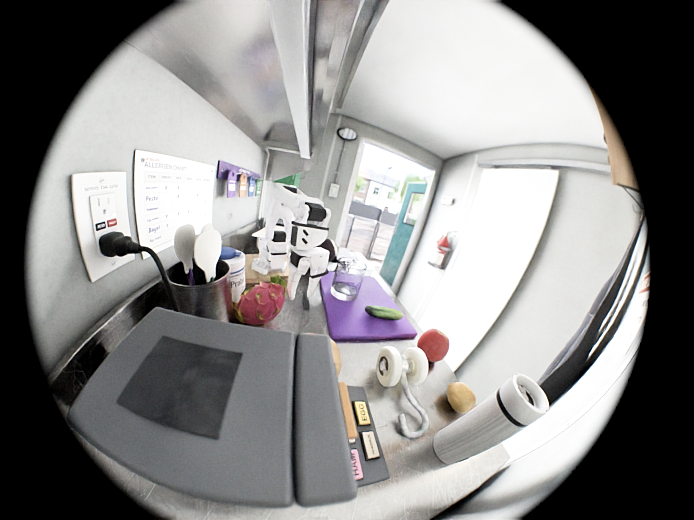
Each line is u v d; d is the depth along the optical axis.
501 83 0.362
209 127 0.224
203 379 0.076
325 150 1.352
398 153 1.436
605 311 0.122
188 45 0.067
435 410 0.195
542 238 0.627
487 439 0.090
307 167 0.705
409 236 2.397
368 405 0.182
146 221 0.153
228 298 0.223
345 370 0.250
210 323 0.118
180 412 0.054
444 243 1.371
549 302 0.555
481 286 1.016
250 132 0.399
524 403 0.074
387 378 0.219
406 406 0.201
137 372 0.057
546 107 0.295
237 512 0.051
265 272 0.439
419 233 1.855
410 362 0.236
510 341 0.741
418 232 1.848
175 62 0.081
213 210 0.339
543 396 0.075
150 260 0.174
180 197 0.214
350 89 0.862
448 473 0.105
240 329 0.124
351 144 1.356
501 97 0.444
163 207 0.180
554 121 0.325
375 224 3.563
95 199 0.070
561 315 0.474
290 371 0.104
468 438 0.107
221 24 0.054
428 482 0.098
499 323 0.848
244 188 0.451
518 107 0.429
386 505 0.079
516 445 0.143
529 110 0.394
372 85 0.776
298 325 0.324
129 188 0.113
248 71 0.144
